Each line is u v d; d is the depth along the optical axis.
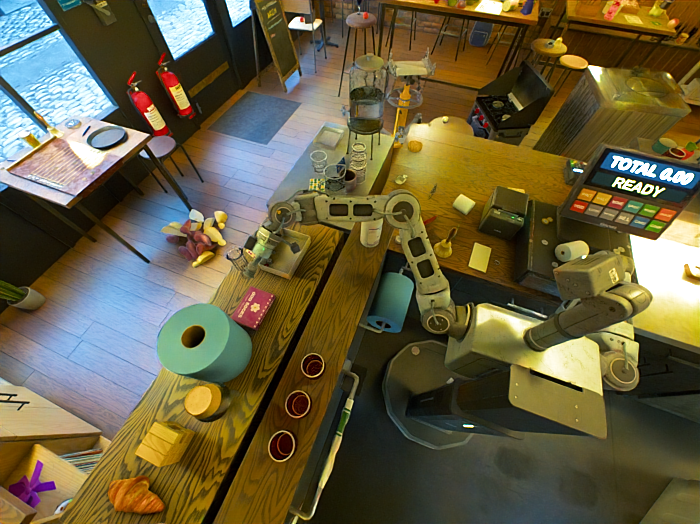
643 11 2.946
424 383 1.493
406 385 1.488
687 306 1.076
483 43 4.004
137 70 2.287
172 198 2.532
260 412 0.811
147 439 0.657
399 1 2.375
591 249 1.074
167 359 0.650
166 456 0.645
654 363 1.234
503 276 1.144
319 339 0.820
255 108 3.266
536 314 1.185
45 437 1.211
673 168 0.848
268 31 2.986
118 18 2.047
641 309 0.461
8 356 1.807
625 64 3.502
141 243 2.274
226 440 0.732
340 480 1.481
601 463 1.517
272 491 0.638
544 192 1.391
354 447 1.558
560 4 3.531
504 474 1.494
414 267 0.749
